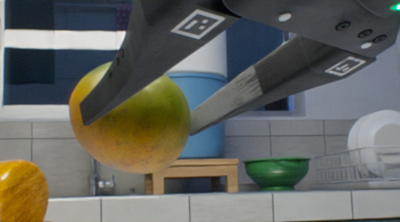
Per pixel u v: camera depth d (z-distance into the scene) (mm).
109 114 349
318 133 2091
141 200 1339
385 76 2186
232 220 1372
